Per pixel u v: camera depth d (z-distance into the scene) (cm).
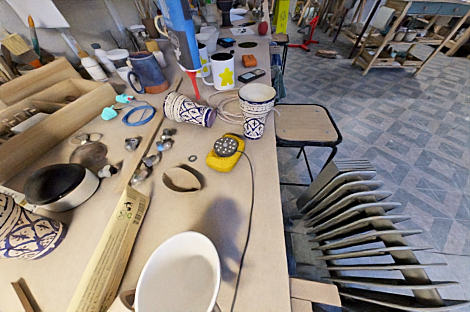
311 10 605.7
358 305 56.7
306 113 83.6
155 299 15.8
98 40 72.5
